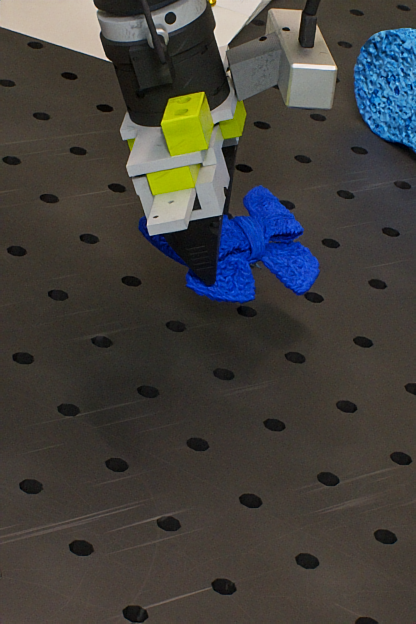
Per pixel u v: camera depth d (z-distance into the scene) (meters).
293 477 0.993
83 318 1.085
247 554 0.932
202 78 0.979
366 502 0.987
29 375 1.026
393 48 1.331
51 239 1.153
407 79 1.326
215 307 1.122
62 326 1.073
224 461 0.994
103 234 1.170
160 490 0.962
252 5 1.498
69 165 1.237
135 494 0.955
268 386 1.062
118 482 0.961
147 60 0.958
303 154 1.316
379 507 0.985
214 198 0.967
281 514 0.964
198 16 0.969
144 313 1.102
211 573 0.914
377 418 1.055
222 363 1.073
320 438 1.028
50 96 1.318
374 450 1.028
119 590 0.891
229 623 0.886
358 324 1.137
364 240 1.228
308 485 0.990
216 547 0.932
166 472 0.976
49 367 1.036
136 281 1.135
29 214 1.173
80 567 0.899
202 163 0.979
